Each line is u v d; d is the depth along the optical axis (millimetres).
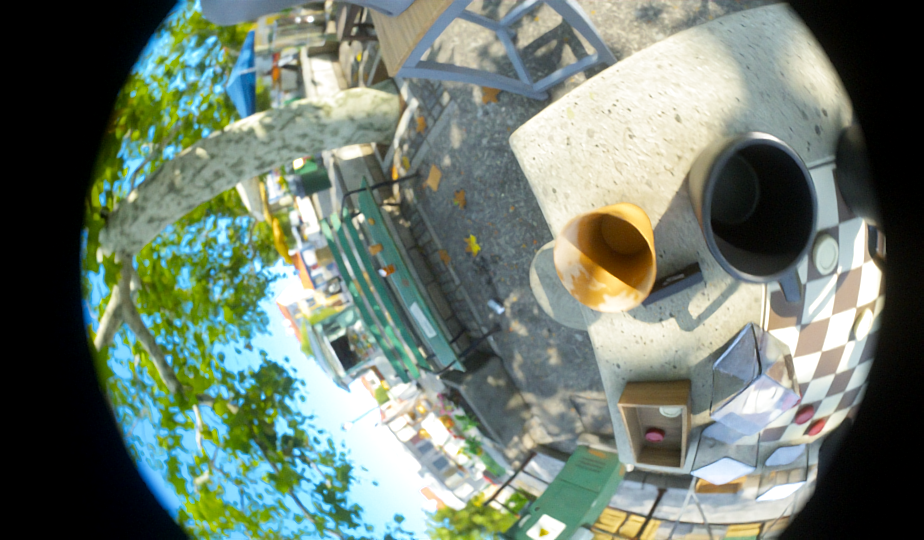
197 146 550
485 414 1704
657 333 215
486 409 1725
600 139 185
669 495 873
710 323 161
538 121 222
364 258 1727
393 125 1641
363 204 1629
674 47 87
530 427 2261
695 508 626
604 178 201
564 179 233
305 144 1239
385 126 1613
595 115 176
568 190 235
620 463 1120
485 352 2153
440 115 1293
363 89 1348
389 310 1752
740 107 73
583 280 187
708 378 170
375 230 1629
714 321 157
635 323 234
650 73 118
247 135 830
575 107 185
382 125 1589
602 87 156
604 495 948
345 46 1778
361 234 1910
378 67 1496
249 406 1056
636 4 326
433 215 1800
